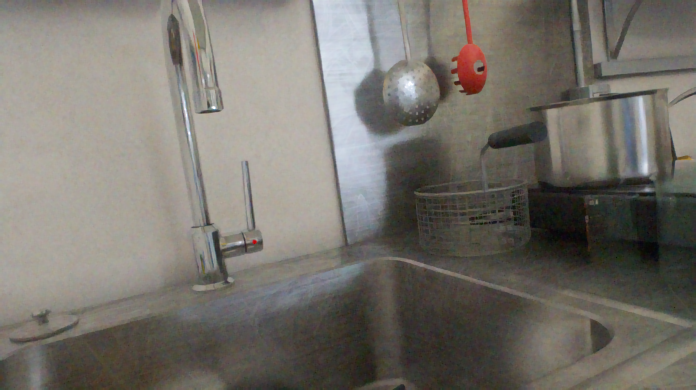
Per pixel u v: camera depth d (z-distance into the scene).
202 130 0.673
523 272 0.509
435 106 0.767
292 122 0.731
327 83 0.744
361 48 0.767
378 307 0.656
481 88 0.800
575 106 0.589
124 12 0.624
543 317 0.420
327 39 0.741
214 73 0.417
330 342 0.631
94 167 0.616
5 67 0.569
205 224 0.599
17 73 0.575
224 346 0.573
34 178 0.587
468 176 0.871
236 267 0.702
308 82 0.739
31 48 0.580
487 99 0.883
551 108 0.614
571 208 0.603
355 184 0.772
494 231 0.704
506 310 0.462
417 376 0.629
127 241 0.637
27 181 0.584
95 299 0.622
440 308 0.564
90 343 0.512
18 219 0.582
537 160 0.663
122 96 0.627
